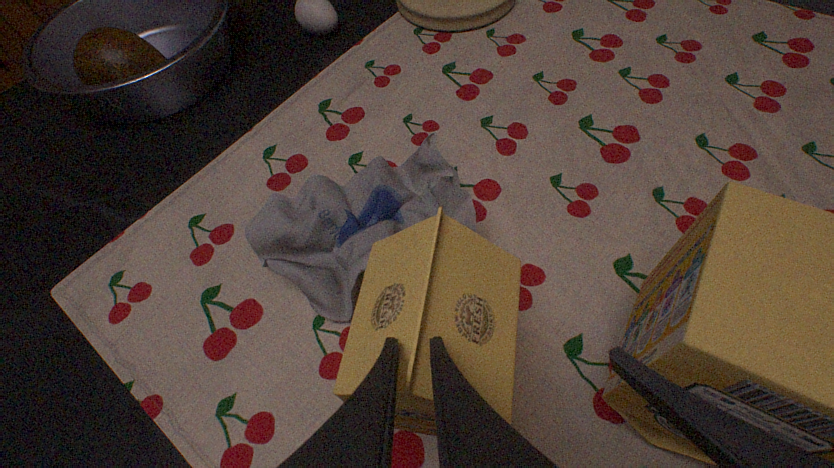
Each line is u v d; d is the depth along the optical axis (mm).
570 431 264
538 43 466
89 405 302
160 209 391
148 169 421
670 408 117
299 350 308
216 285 343
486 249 202
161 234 376
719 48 435
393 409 120
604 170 368
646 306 222
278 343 313
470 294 186
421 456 265
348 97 448
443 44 480
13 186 426
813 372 136
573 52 453
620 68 433
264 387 297
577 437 262
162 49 520
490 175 376
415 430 259
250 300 333
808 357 138
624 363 132
